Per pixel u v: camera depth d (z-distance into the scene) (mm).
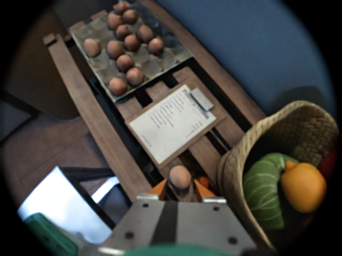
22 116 1114
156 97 400
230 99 408
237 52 367
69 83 404
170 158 355
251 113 397
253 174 252
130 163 353
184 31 466
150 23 459
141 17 470
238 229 101
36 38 588
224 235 95
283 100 330
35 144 1193
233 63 401
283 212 213
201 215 125
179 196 337
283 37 249
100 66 414
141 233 97
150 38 409
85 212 370
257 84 372
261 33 283
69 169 448
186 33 464
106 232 359
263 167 247
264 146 329
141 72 370
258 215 233
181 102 394
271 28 258
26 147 1182
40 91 805
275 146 311
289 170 198
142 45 404
